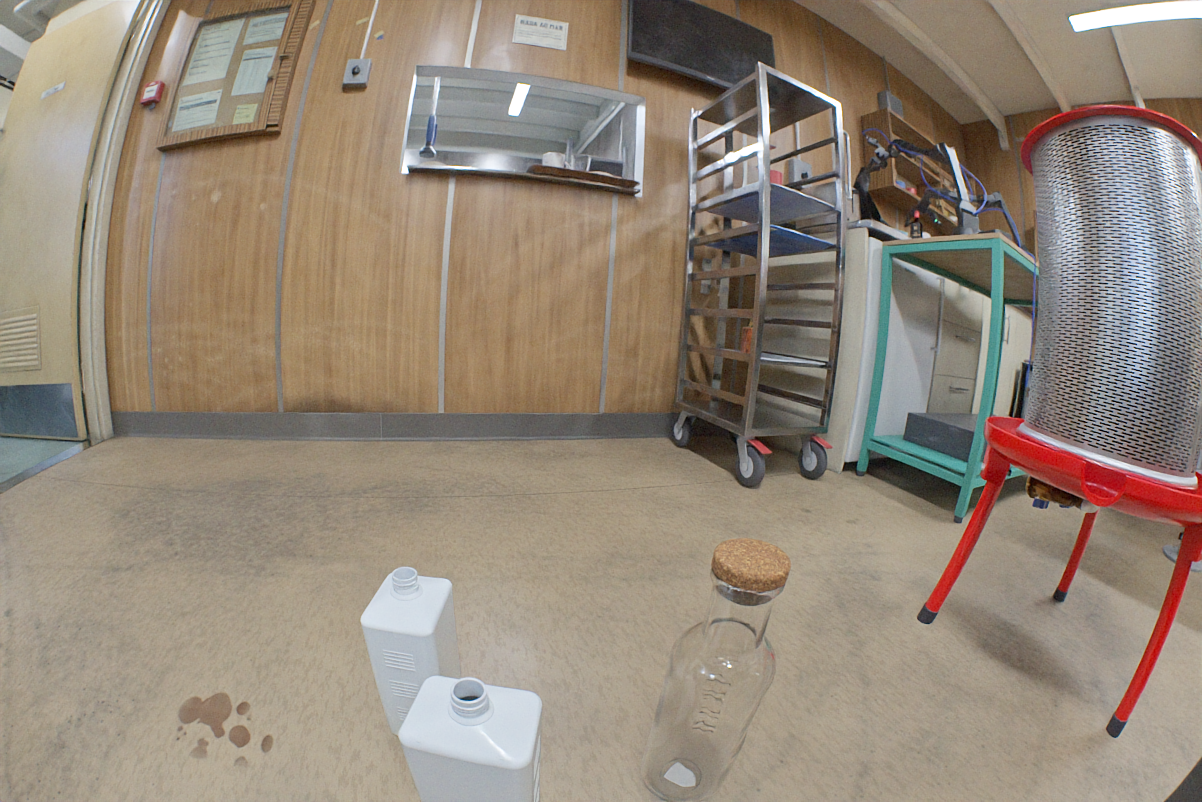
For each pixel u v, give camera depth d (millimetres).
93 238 866
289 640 473
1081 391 311
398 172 1282
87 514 581
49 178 671
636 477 1276
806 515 1023
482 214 1398
